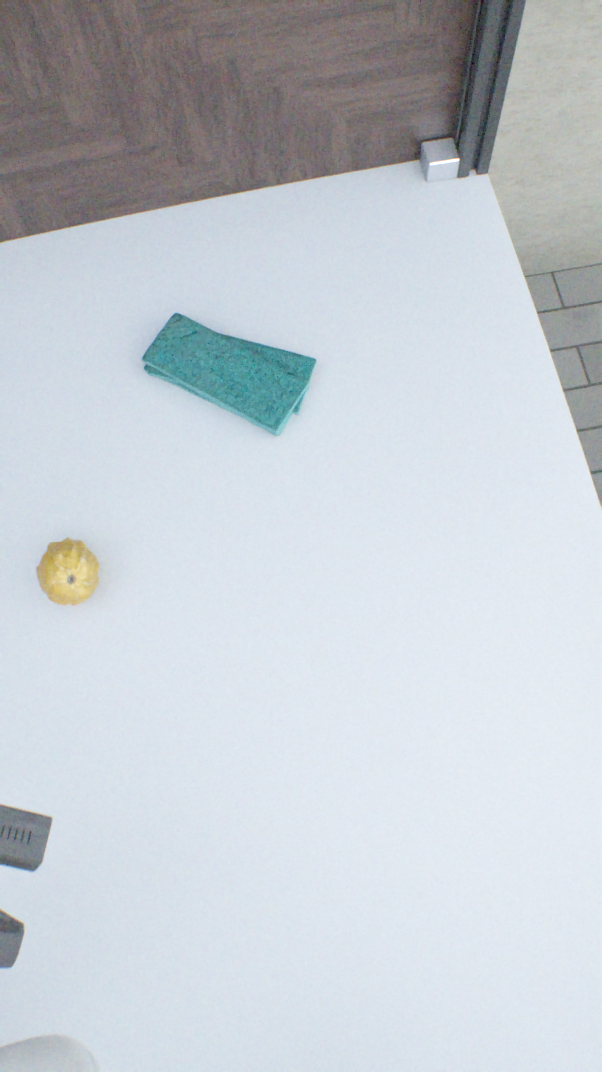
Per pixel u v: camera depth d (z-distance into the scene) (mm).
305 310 1044
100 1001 814
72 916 840
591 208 1839
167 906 842
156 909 841
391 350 1025
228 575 946
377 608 931
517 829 858
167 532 962
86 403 1012
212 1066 794
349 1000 811
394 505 966
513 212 1803
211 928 835
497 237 1071
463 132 1027
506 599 931
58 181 1007
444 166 1072
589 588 933
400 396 1006
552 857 849
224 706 903
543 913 832
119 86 894
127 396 1014
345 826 863
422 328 1033
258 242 1075
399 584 939
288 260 1066
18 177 985
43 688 912
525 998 807
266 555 952
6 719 902
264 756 886
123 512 970
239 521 964
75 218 1076
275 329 1036
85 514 970
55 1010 812
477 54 909
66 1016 810
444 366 1017
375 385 1011
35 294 1059
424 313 1039
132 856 858
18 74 848
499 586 936
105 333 1040
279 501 970
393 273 1057
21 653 924
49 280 1065
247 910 840
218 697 906
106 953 829
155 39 846
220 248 1073
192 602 937
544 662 910
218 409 1006
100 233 1084
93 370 1025
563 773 874
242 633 926
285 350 1001
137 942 832
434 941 827
